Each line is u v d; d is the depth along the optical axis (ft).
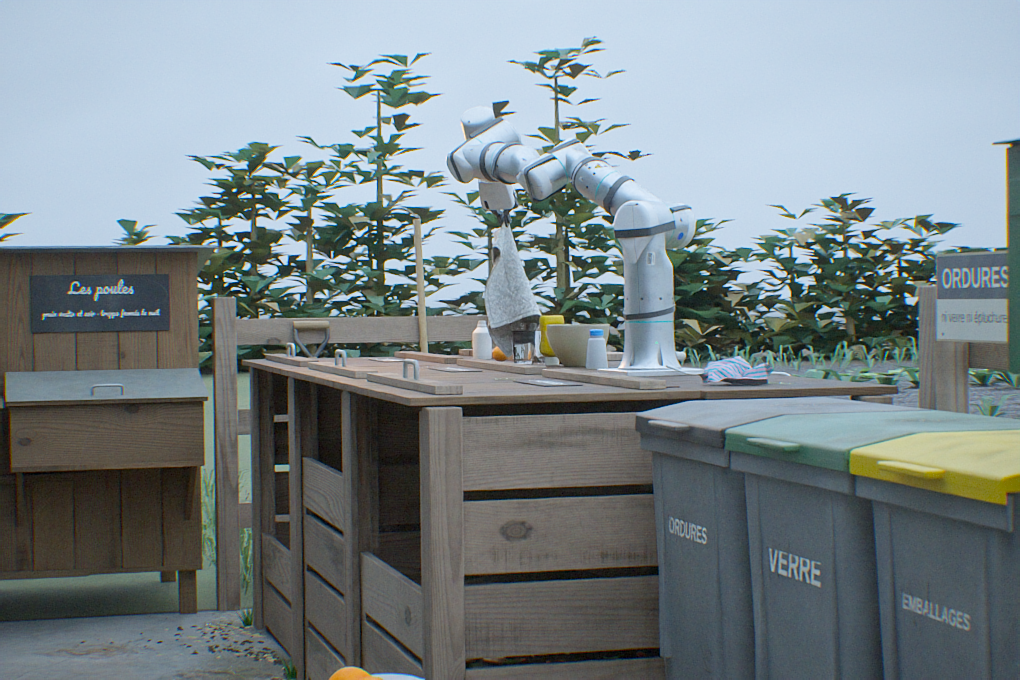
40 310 22.734
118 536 23.028
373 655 15.621
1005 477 8.367
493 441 13.280
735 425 11.673
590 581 13.472
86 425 21.817
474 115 18.564
